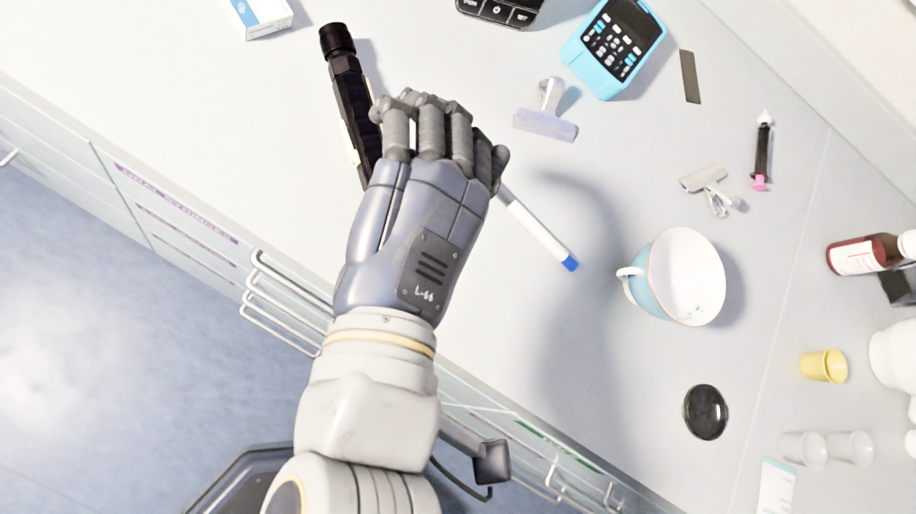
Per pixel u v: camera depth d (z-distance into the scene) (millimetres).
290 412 1257
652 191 630
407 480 252
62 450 1076
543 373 523
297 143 473
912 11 648
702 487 570
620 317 574
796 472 628
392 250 279
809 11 702
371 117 337
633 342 574
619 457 537
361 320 264
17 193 1135
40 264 1125
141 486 1115
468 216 304
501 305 520
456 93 550
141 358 1162
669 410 574
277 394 1254
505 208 545
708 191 656
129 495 1104
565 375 532
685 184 646
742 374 626
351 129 472
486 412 810
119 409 1127
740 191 691
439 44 554
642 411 560
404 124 298
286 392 1263
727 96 719
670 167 649
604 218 593
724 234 663
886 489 684
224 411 1204
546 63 606
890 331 701
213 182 438
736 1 714
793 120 766
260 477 984
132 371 1150
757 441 614
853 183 793
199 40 458
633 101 648
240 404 1219
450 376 710
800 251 713
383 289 273
